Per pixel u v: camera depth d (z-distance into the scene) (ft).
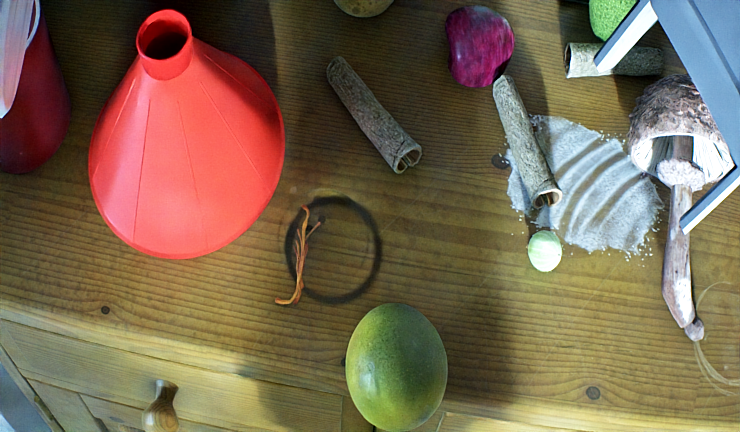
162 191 1.738
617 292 1.798
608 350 1.736
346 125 1.964
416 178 1.908
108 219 1.825
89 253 1.791
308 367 1.701
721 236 1.872
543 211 1.881
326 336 1.731
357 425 2.137
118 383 2.176
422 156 1.935
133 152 1.726
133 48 2.047
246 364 1.708
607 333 1.754
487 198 1.892
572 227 1.867
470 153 1.944
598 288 1.801
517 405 1.681
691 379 1.707
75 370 2.169
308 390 1.961
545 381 1.702
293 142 1.938
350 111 1.952
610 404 1.681
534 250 1.774
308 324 1.742
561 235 1.857
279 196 1.874
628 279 1.813
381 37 2.086
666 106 1.727
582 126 1.994
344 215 1.859
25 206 1.836
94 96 1.979
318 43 2.070
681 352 1.736
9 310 1.735
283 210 1.858
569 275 1.813
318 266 1.801
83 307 1.733
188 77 1.664
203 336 1.719
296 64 2.039
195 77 1.678
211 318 1.738
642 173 1.941
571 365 1.719
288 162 1.914
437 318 1.758
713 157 1.826
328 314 1.753
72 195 1.854
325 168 1.910
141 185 1.743
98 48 2.045
